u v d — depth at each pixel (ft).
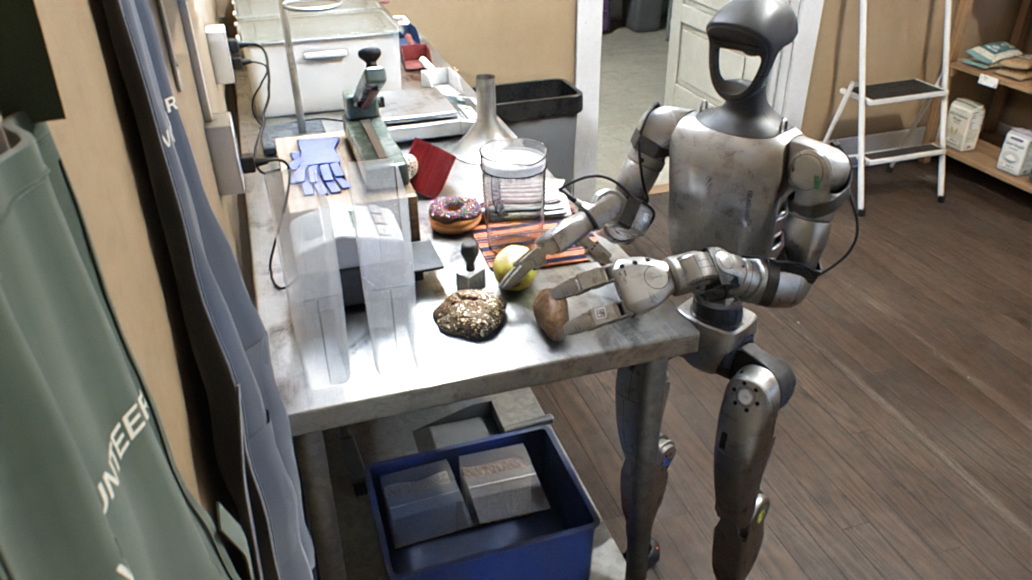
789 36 3.981
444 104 6.699
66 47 1.442
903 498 7.018
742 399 4.716
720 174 4.252
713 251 4.038
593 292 4.530
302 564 2.757
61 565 0.800
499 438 5.910
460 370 3.916
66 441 0.796
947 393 8.246
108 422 1.055
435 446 6.632
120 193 1.682
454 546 5.742
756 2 3.913
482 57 10.560
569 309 4.380
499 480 5.587
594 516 5.246
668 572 6.361
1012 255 10.704
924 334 9.154
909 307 9.642
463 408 6.869
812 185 4.007
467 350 4.060
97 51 1.719
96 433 1.009
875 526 6.751
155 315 1.832
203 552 1.315
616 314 3.869
